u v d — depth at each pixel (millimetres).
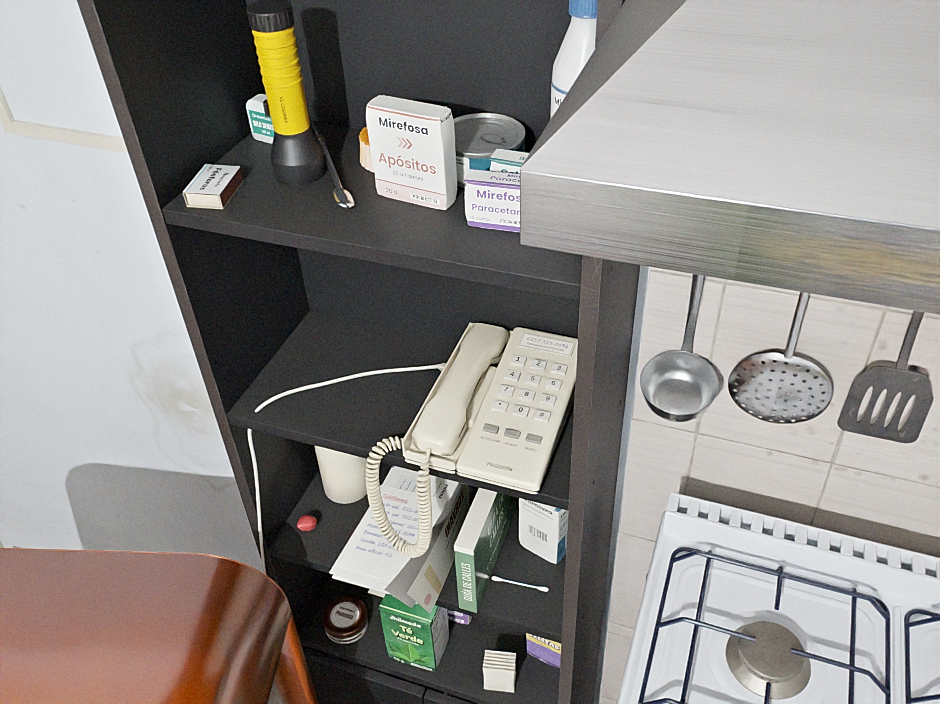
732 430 1037
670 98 329
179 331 1291
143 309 1287
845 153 309
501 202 762
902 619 933
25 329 1428
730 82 325
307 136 838
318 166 854
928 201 298
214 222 817
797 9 326
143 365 1378
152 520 1700
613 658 1439
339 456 1165
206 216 818
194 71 837
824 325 903
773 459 1043
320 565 1157
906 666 889
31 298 1367
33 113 1109
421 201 815
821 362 933
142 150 790
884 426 914
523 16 801
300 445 1207
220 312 957
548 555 1135
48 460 1689
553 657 1253
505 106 864
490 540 1086
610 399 920
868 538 1071
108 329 1349
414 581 1015
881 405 942
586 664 1266
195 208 829
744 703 869
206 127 871
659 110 329
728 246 326
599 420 869
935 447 952
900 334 880
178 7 799
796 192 309
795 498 1071
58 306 1356
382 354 1080
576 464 852
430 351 1081
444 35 840
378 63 884
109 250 1228
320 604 1363
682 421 954
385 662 1285
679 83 330
